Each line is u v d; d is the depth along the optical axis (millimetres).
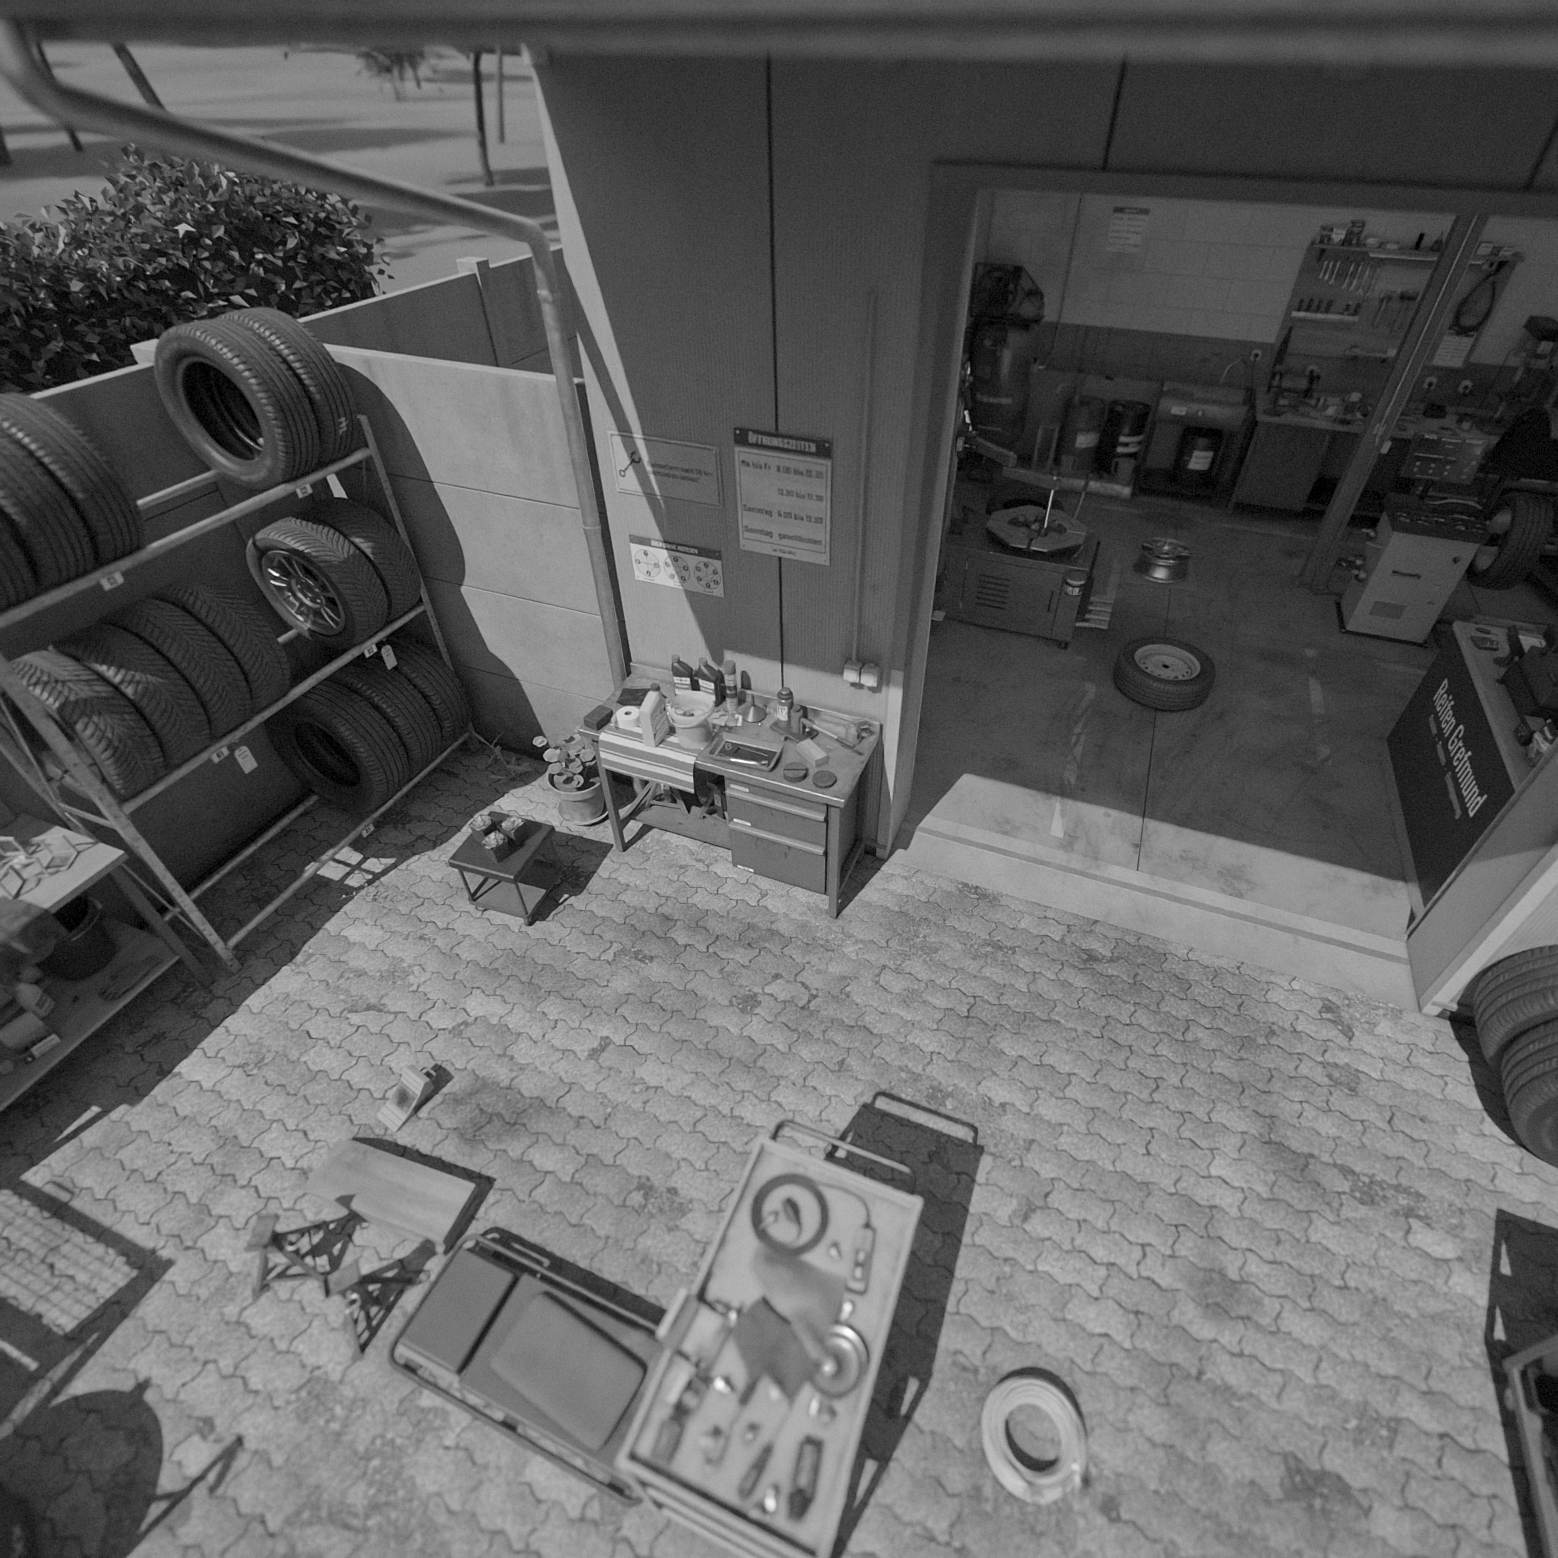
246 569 4003
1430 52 879
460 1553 2309
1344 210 6466
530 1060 3434
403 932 3925
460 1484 2420
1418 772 4385
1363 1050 3499
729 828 3890
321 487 3994
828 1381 1975
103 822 3178
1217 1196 3046
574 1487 2416
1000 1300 2787
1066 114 2199
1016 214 7258
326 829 4437
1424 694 4560
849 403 2893
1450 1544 2338
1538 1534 2355
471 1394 2500
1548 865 3002
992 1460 2437
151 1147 3151
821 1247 2205
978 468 8350
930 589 3620
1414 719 4605
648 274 2869
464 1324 2615
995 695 5406
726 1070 3407
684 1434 1906
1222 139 2117
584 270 2943
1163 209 6867
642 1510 2380
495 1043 3491
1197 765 4890
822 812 3557
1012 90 2208
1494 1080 3399
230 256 4667
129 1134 3189
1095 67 2120
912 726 4054
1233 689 5478
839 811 3515
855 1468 2454
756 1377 1961
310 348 3315
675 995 3674
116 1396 2570
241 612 3342
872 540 3191
